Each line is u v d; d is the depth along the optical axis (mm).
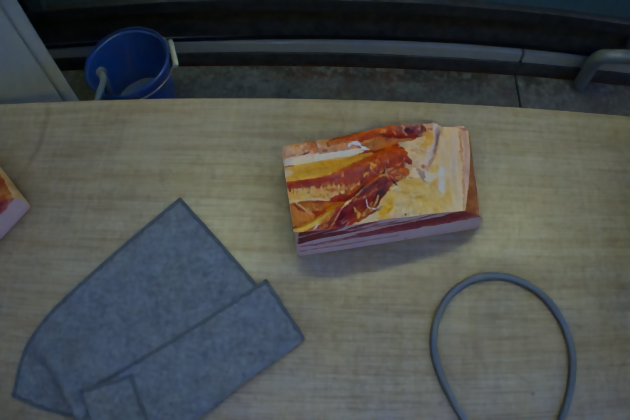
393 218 461
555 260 508
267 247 519
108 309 495
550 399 456
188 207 535
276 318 488
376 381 469
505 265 507
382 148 490
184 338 482
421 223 484
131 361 476
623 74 1455
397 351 478
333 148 492
